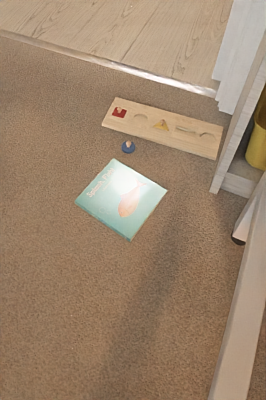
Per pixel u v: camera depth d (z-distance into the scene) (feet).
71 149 3.140
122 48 4.078
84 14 4.573
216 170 2.784
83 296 2.331
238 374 1.426
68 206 2.772
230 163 2.637
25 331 2.203
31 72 3.846
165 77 3.714
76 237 2.603
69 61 3.950
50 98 3.572
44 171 2.995
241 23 2.887
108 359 2.090
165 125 3.238
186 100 3.497
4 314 2.271
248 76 2.810
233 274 2.391
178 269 2.427
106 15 4.543
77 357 2.102
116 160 2.999
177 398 1.952
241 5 3.041
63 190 2.868
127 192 2.793
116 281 2.388
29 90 3.659
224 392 1.388
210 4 4.651
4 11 4.681
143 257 2.490
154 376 2.026
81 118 3.381
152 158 3.050
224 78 3.285
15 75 3.821
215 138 3.130
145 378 2.021
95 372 2.048
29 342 2.162
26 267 2.468
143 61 3.913
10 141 3.221
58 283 2.391
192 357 2.081
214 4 4.648
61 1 4.804
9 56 4.043
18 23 4.482
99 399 1.962
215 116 3.346
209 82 3.659
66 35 4.279
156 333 2.173
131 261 2.474
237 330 1.533
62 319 2.243
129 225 2.610
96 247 2.549
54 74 3.813
